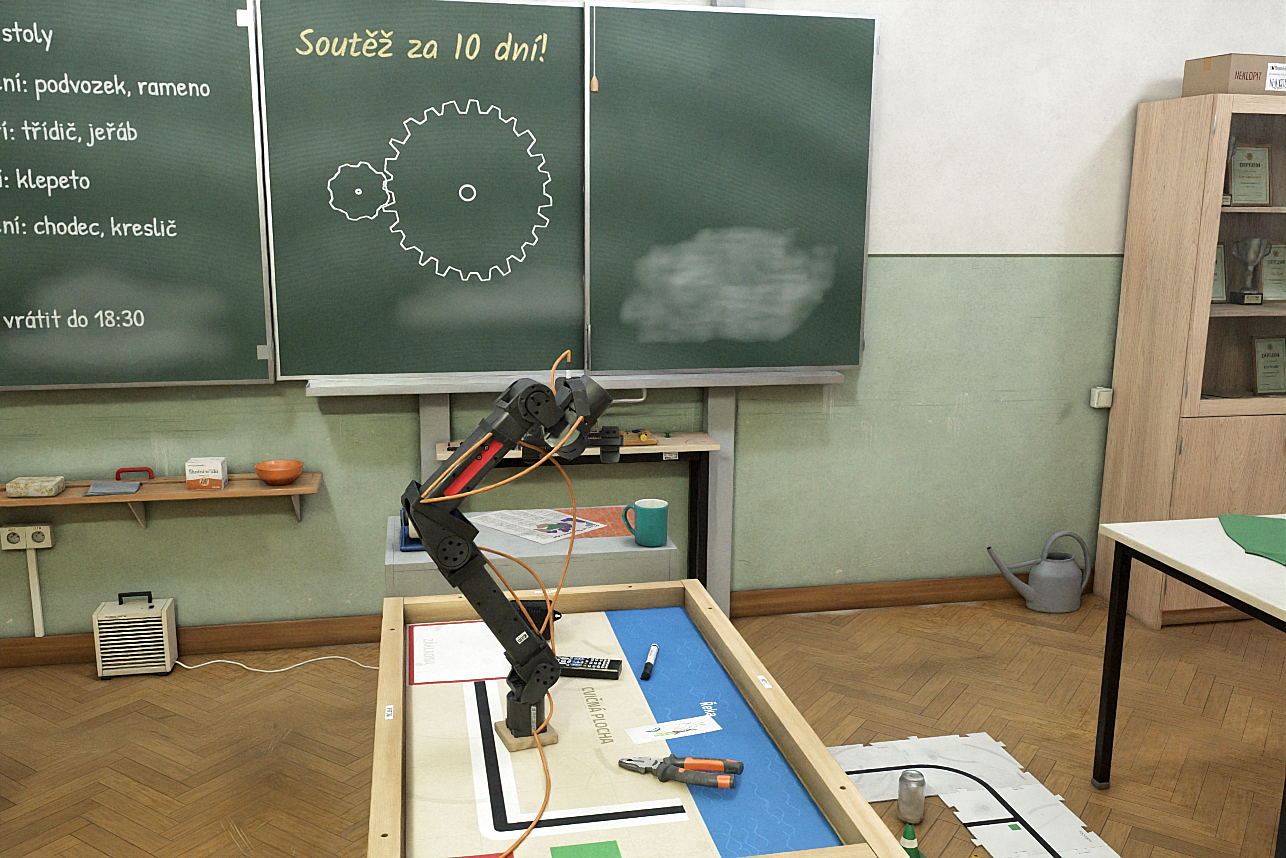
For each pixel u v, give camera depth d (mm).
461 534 1644
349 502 3806
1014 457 4302
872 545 4250
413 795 1617
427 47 3478
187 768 3028
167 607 3610
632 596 2366
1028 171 4083
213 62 3307
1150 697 3527
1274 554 2623
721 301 3804
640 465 3995
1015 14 3956
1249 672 3725
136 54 3254
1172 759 3132
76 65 3222
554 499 3954
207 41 3292
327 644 3868
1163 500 4029
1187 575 2605
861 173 3817
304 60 3412
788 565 4193
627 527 2630
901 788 2783
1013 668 3738
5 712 3346
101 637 3579
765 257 3805
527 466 3700
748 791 1640
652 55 3596
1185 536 2777
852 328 3921
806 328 3886
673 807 1595
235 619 3803
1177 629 4098
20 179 3244
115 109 3268
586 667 2021
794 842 1508
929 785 2970
